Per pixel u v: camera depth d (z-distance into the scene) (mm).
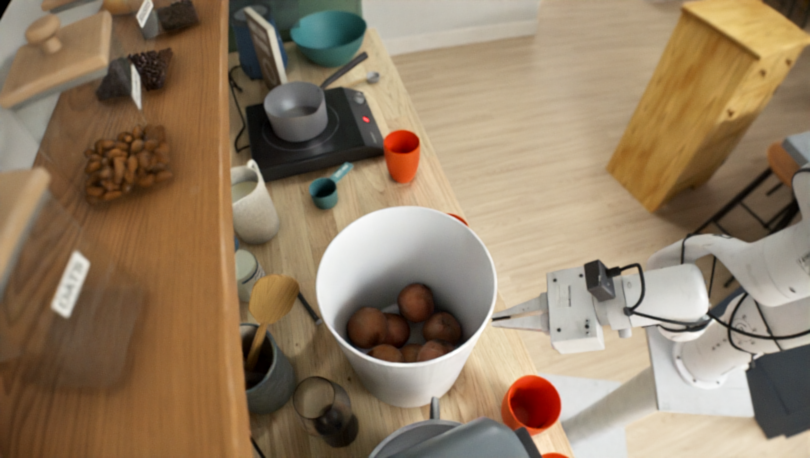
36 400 253
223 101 453
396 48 2986
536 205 2210
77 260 222
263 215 883
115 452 239
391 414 739
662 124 1907
